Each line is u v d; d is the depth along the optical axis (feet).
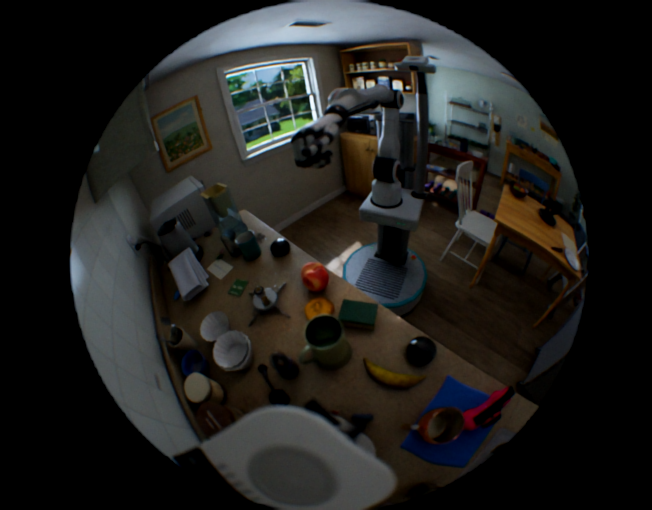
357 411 1.298
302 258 2.567
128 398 0.545
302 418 0.572
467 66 5.399
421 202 3.300
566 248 2.320
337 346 1.348
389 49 4.484
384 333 1.750
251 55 3.792
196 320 2.077
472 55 3.105
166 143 3.777
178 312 2.182
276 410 0.598
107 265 1.211
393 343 1.668
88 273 0.780
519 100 5.154
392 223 3.224
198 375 1.305
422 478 0.714
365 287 4.696
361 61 5.657
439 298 5.085
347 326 1.857
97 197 1.173
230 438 0.501
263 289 1.963
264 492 0.314
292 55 4.544
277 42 3.630
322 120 1.410
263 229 3.141
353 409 1.315
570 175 4.568
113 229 1.641
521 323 3.855
